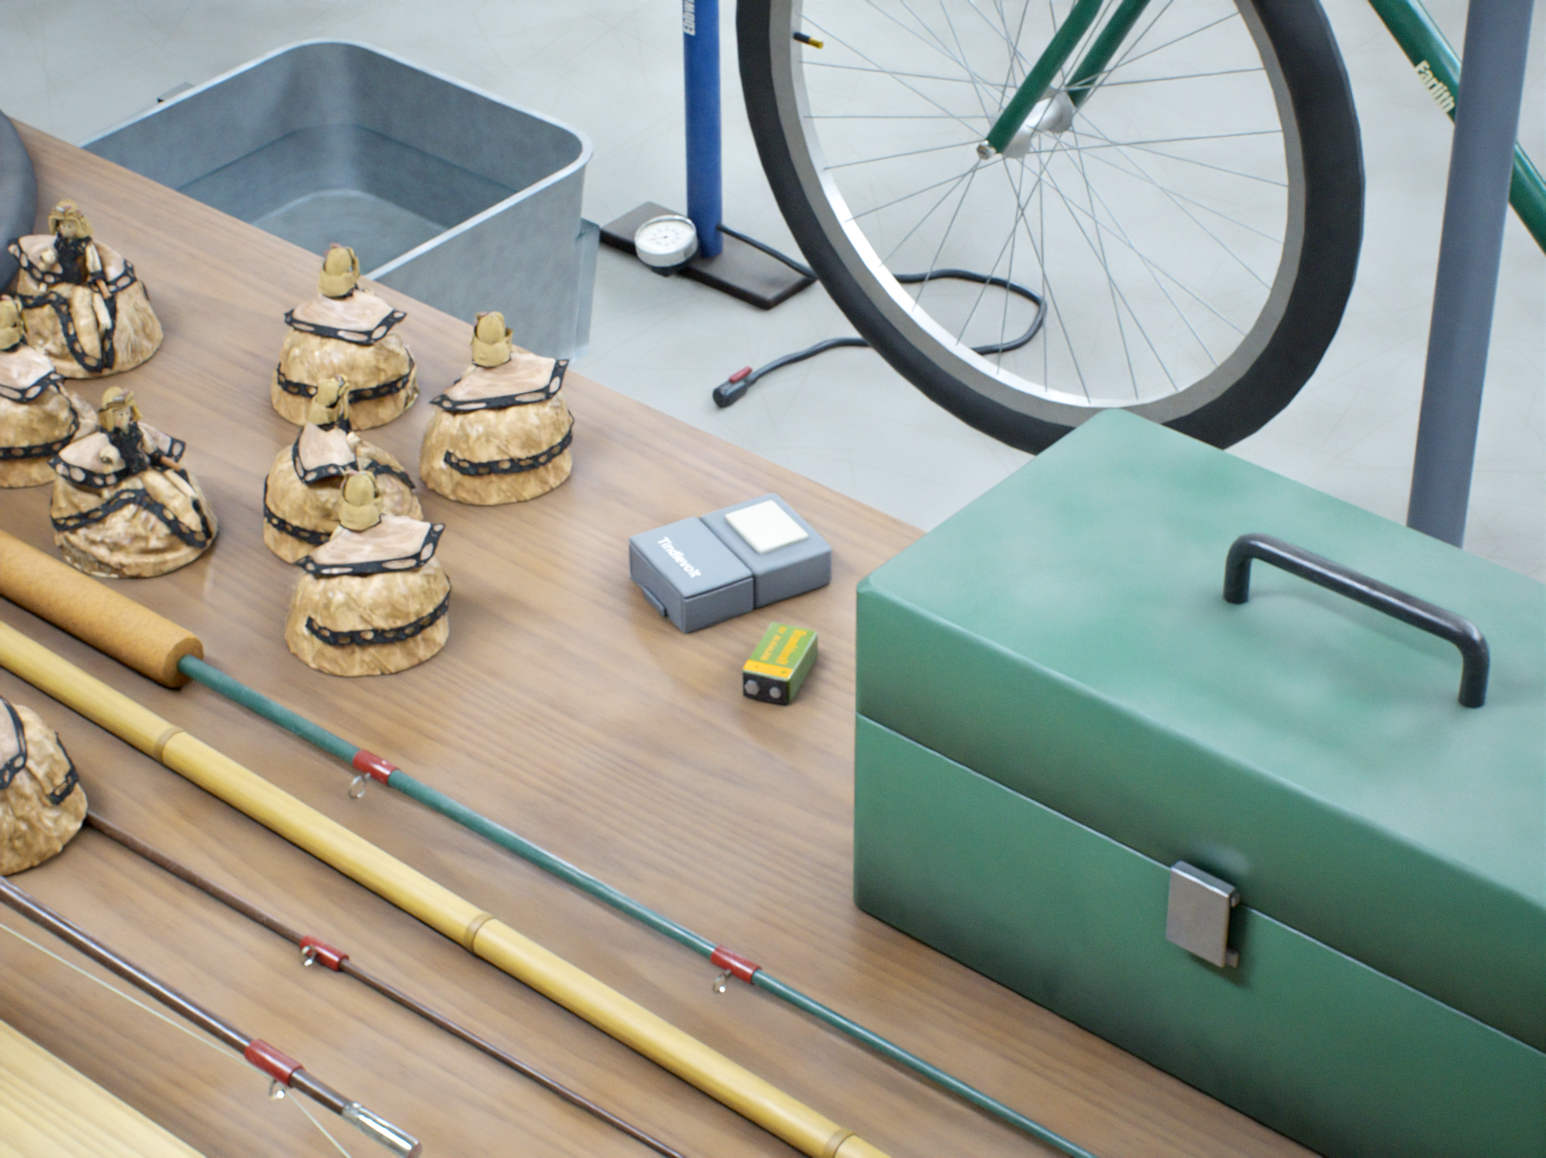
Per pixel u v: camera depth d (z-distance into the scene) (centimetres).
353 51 355.3
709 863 168.8
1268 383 289.5
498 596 187.4
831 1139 150.7
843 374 347.3
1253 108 394.0
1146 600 153.8
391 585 180.0
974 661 152.1
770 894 166.9
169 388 205.0
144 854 169.1
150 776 174.6
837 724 177.9
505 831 167.9
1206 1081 154.5
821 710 178.9
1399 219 372.7
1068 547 157.3
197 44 408.8
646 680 181.1
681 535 187.4
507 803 172.7
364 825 171.4
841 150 386.3
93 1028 159.3
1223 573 155.5
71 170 227.3
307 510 187.7
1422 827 140.7
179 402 203.7
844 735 177.1
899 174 381.6
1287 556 150.3
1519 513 326.2
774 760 175.5
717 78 352.6
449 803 169.6
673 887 167.3
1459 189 234.5
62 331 205.0
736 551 186.2
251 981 161.9
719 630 184.7
